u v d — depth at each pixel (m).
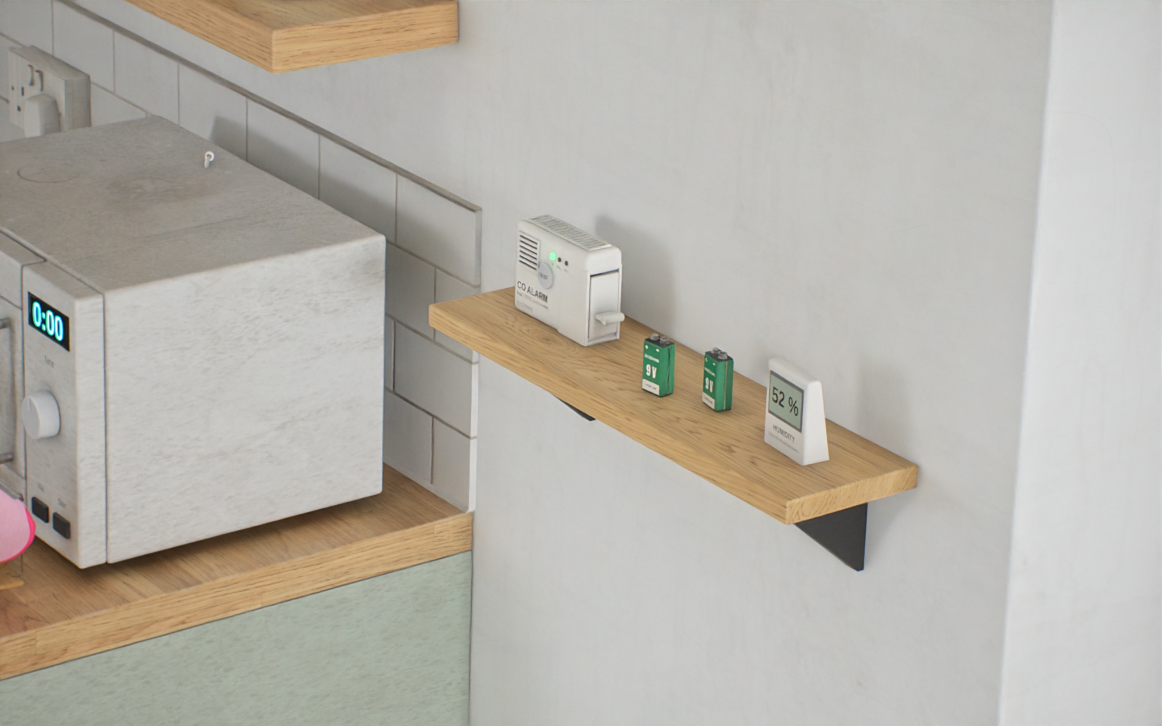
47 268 3.288
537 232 3.174
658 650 3.274
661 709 3.286
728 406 3.007
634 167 3.178
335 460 3.449
